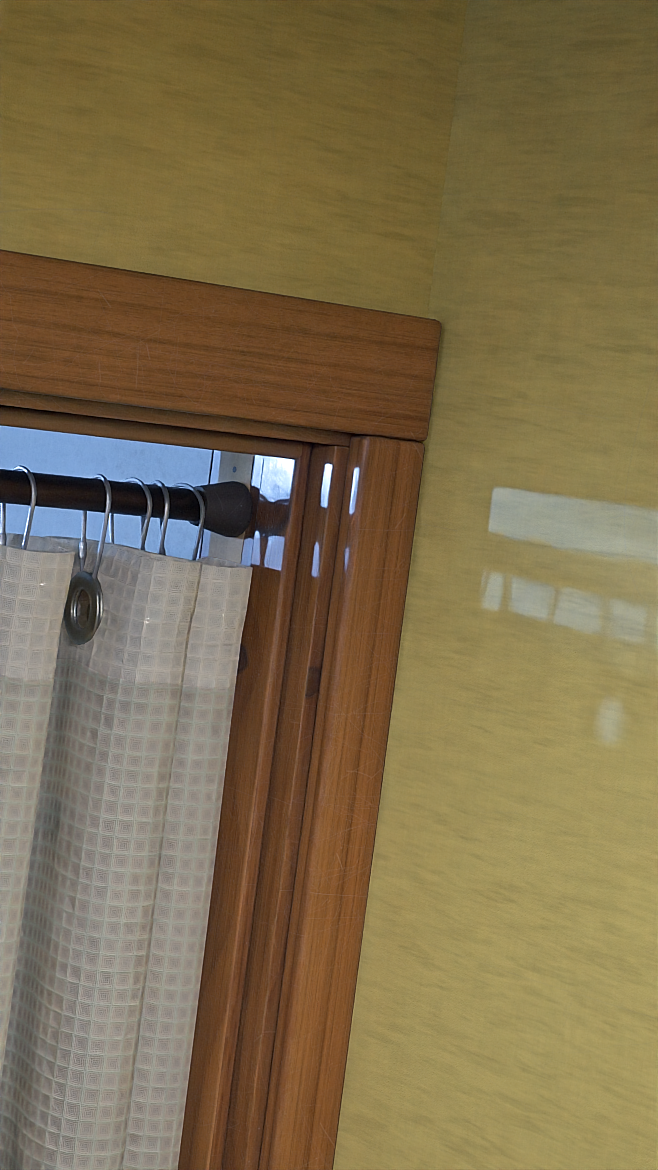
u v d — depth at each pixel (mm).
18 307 1411
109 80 1449
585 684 1477
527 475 1523
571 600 1490
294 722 1583
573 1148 1462
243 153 1507
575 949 1470
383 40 1555
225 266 1509
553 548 1503
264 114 1512
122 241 1466
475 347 1564
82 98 1441
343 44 1538
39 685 1499
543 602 1507
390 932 1590
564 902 1479
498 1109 1510
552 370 1513
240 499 1622
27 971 1607
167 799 1564
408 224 1582
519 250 1540
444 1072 1546
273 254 1527
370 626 1578
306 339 1524
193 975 1585
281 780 1589
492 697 1534
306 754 1583
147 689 1542
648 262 1459
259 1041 1590
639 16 1476
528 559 1518
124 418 1480
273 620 1586
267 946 1590
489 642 1539
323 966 1588
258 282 1523
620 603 1460
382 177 1567
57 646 1507
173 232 1485
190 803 1569
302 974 1580
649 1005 1425
